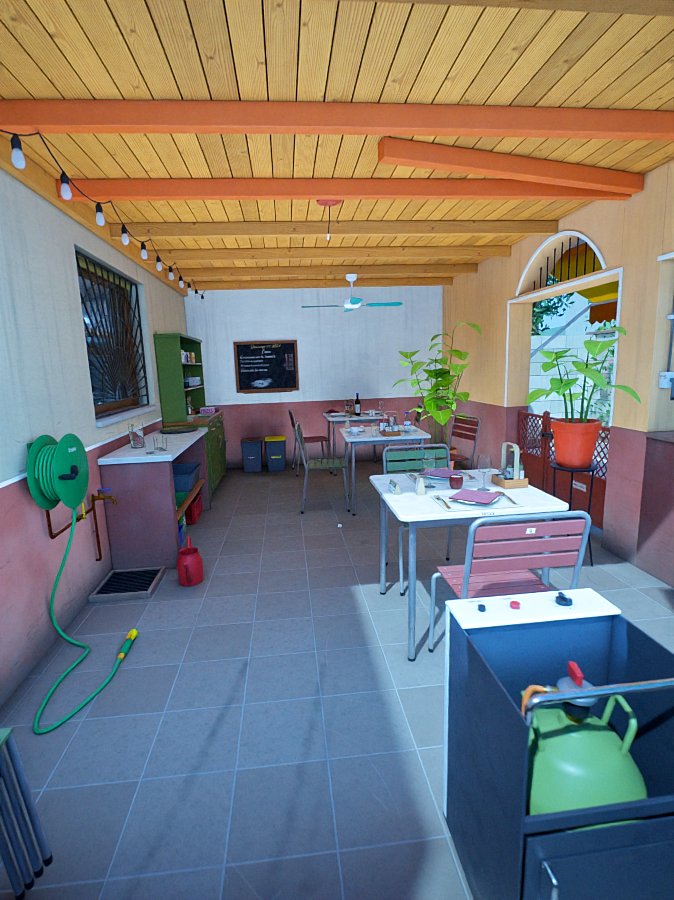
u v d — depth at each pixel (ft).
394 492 7.811
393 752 5.576
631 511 10.290
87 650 7.754
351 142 7.682
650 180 9.240
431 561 10.934
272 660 7.435
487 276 16.865
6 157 7.059
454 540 12.167
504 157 8.271
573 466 10.081
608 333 22.640
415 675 6.952
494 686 3.158
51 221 8.807
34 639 7.498
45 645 7.816
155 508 10.740
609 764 3.159
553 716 3.518
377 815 4.792
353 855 4.401
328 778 5.252
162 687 6.877
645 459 9.802
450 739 4.168
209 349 21.019
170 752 5.686
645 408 9.727
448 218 11.968
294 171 8.752
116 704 6.548
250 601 9.355
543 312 37.515
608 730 3.424
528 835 3.288
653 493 9.629
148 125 6.287
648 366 9.583
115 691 6.819
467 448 19.655
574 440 9.903
